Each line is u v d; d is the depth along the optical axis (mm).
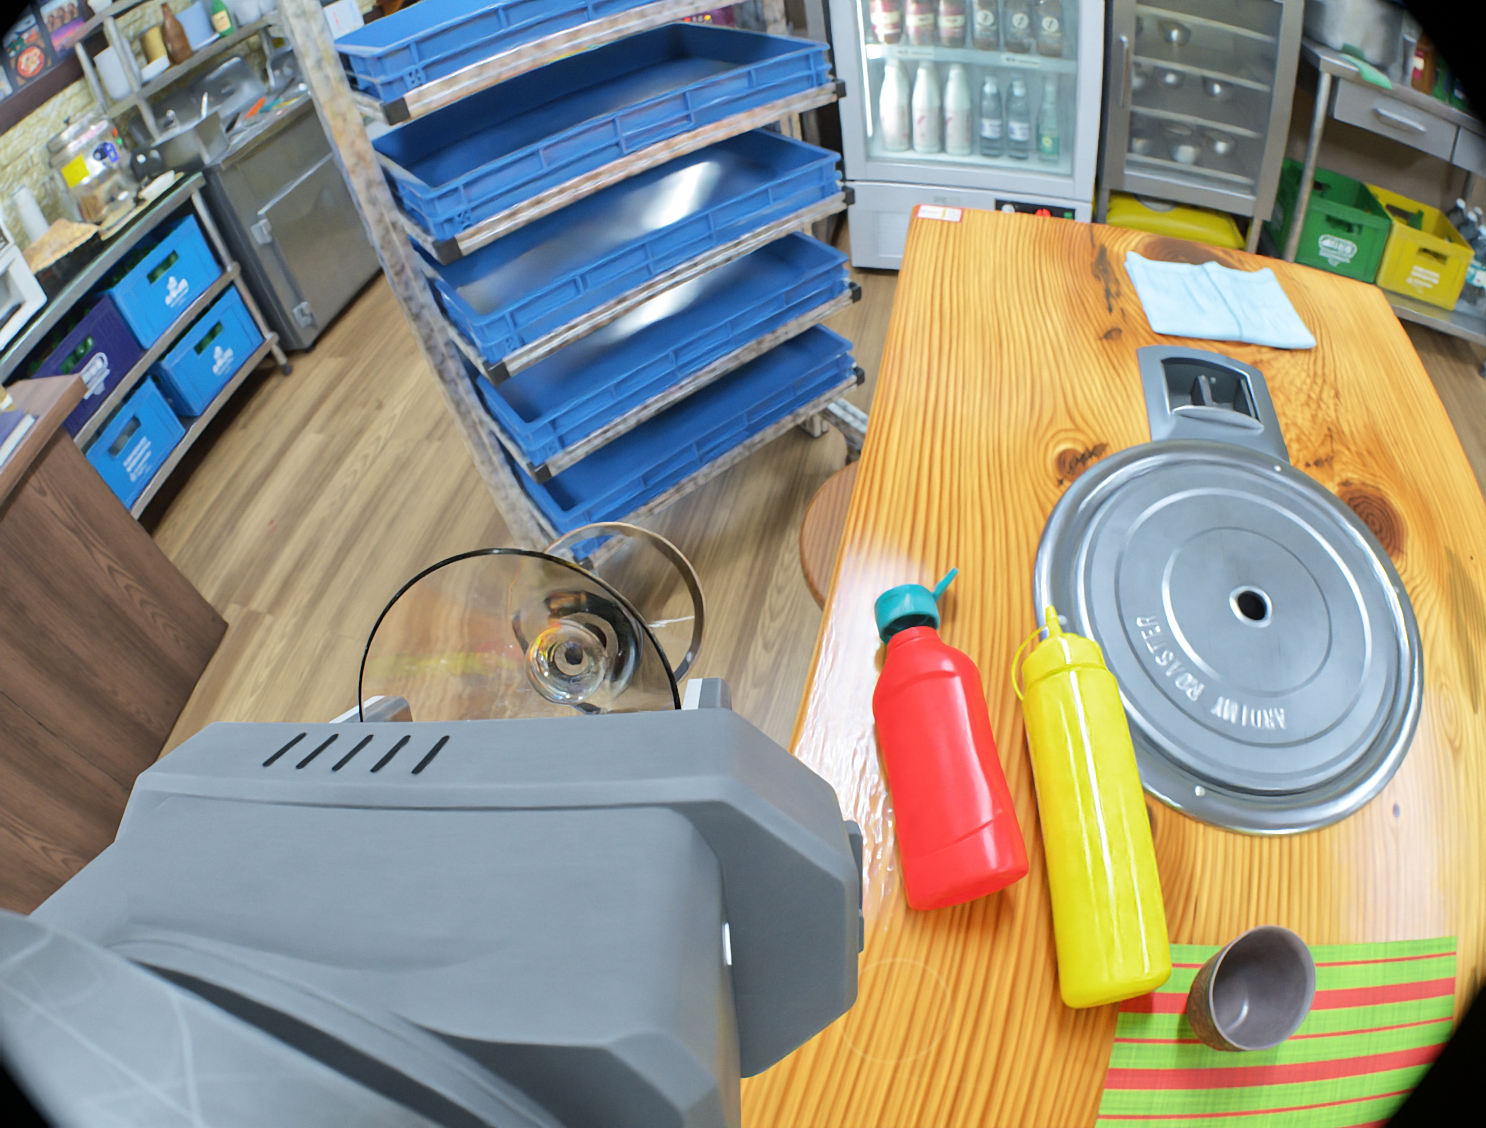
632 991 57
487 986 57
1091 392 685
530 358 964
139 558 1361
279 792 91
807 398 1369
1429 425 590
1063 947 363
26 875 1022
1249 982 338
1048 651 466
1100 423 658
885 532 619
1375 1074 270
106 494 1255
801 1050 390
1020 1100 344
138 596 1366
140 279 1662
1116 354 715
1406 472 559
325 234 2250
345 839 82
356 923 65
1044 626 510
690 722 107
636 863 77
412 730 109
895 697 482
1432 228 1553
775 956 93
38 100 1444
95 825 1231
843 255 1209
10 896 969
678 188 1197
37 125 1497
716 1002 65
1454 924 310
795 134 1177
